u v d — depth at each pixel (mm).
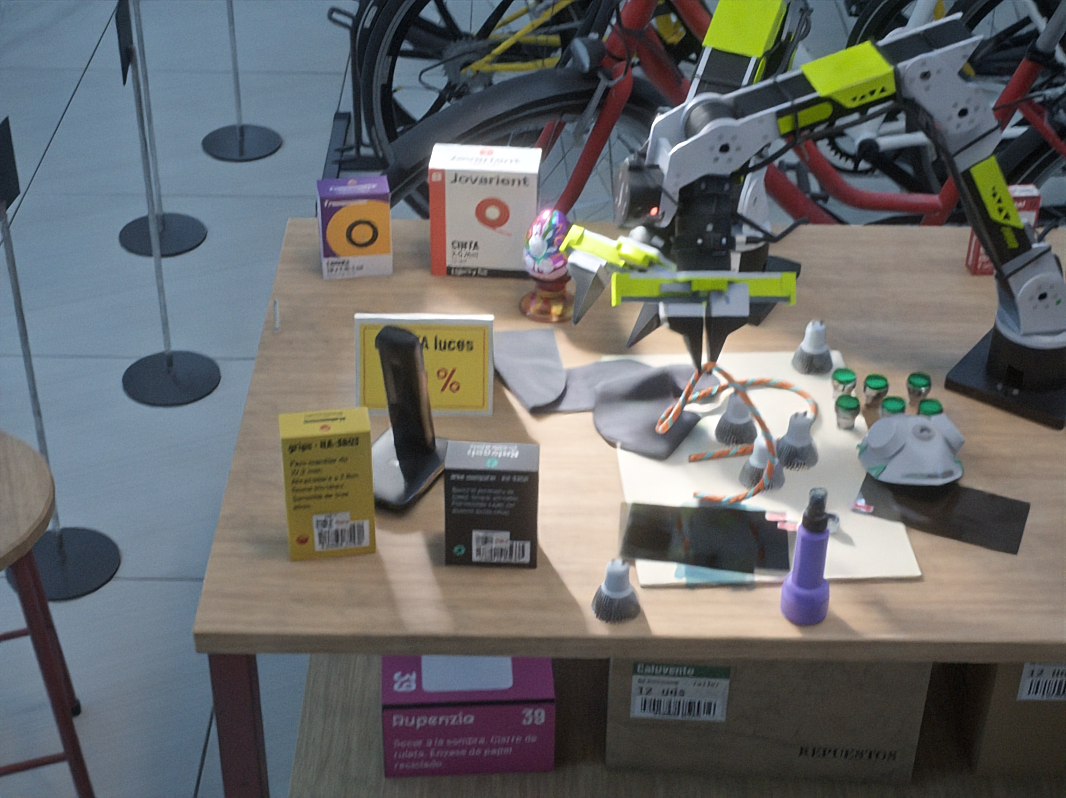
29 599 2051
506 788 2136
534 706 2097
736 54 2014
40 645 2085
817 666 2050
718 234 1812
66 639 2600
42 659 2096
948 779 2160
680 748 2135
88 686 2522
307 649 1716
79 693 2511
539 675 2122
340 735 2203
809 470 1918
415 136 2517
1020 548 1823
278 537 1819
